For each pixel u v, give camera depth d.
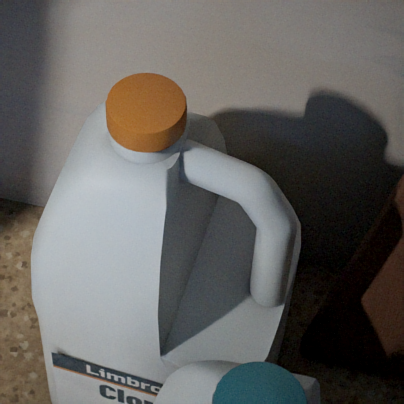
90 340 0.724
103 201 0.667
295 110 0.830
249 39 0.794
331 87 0.808
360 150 0.843
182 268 0.726
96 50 0.830
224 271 0.759
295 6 0.767
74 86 0.859
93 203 0.669
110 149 0.665
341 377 0.882
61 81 0.858
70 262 0.686
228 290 0.754
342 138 0.839
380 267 0.822
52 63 0.848
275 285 0.738
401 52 0.775
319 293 0.923
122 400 0.775
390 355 0.867
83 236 0.675
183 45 0.810
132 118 0.641
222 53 0.808
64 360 0.754
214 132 0.738
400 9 0.751
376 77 0.794
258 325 0.749
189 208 0.713
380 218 0.803
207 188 0.676
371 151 0.841
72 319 0.714
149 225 0.665
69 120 0.884
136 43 0.818
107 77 0.846
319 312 0.870
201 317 0.738
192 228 0.731
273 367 0.557
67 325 0.720
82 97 0.865
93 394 0.781
